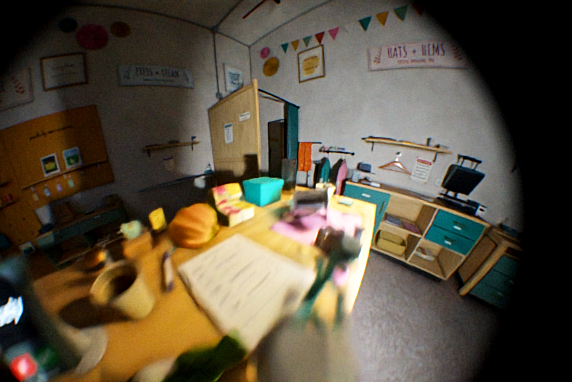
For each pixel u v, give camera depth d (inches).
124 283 8.26
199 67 59.53
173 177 81.18
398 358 17.79
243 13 37.00
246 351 4.97
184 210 15.48
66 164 38.47
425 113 25.59
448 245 25.42
